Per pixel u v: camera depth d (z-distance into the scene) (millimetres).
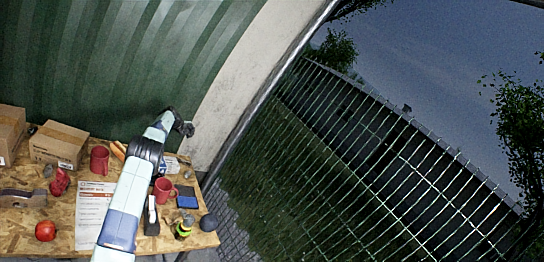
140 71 768
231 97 1271
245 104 1372
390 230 4228
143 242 530
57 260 579
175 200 788
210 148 1452
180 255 768
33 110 515
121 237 289
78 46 531
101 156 629
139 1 584
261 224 2064
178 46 808
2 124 284
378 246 3136
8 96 402
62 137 481
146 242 538
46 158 424
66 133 506
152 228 553
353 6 8984
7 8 263
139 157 413
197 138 1325
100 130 805
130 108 845
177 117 788
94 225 442
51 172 433
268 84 1271
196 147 1370
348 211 3703
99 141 708
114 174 653
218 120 1331
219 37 898
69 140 499
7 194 243
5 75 361
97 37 558
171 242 607
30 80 453
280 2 997
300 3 1060
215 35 880
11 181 296
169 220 667
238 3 826
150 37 701
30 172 366
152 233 560
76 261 659
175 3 669
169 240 609
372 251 2804
